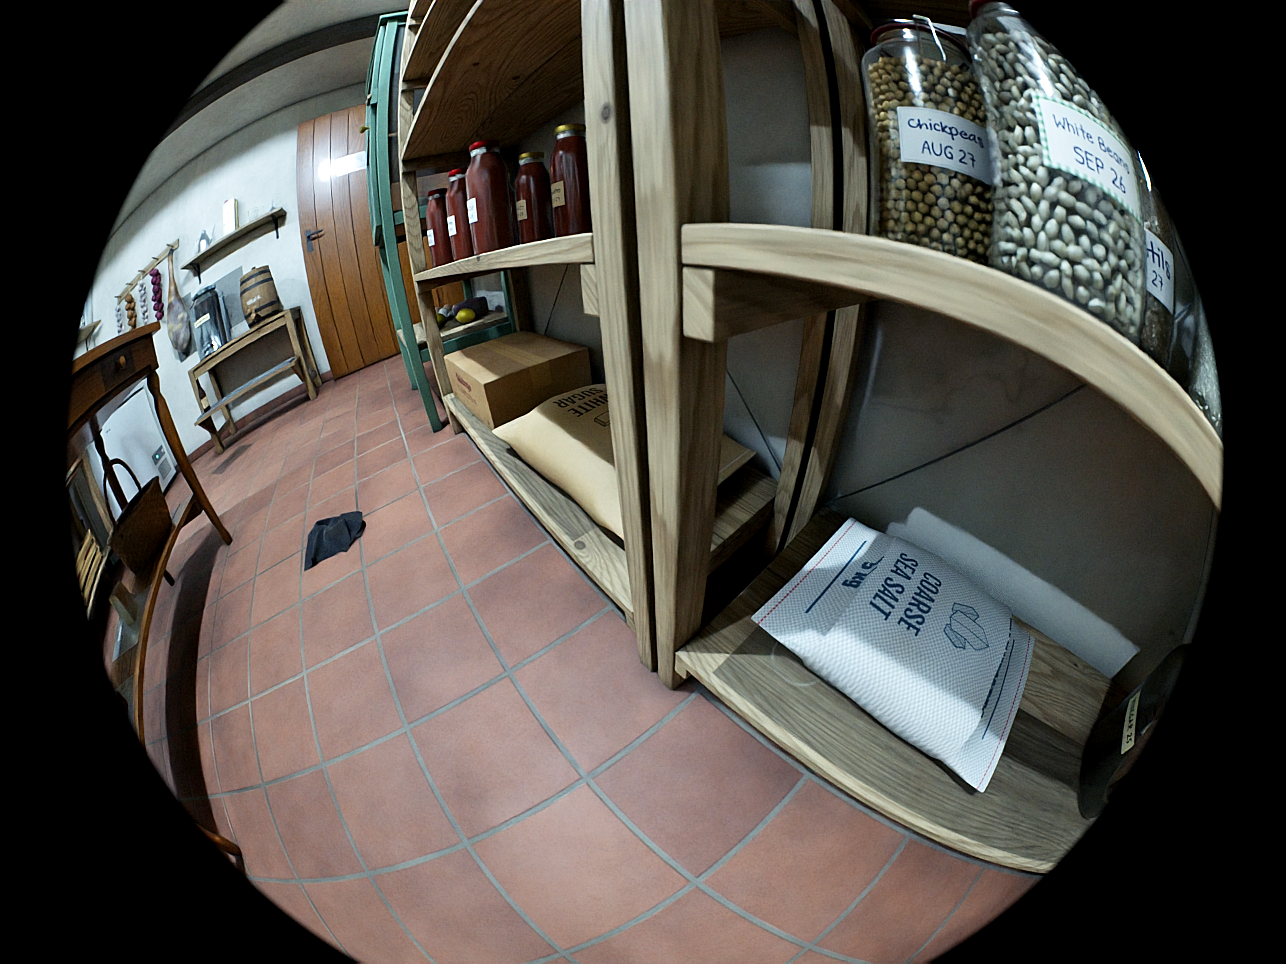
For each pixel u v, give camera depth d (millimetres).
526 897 169
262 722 247
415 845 196
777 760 329
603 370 893
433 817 243
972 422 310
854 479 482
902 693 214
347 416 1306
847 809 245
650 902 177
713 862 221
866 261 90
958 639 220
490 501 790
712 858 226
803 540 472
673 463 216
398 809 236
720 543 483
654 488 244
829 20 136
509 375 714
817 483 477
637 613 383
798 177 345
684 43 88
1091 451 173
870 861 165
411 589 573
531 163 542
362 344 1923
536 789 309
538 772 330
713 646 355
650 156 128
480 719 386
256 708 262
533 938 111
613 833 263
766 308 176
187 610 338
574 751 359
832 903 127
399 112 486
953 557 377
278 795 146
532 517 743
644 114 117
